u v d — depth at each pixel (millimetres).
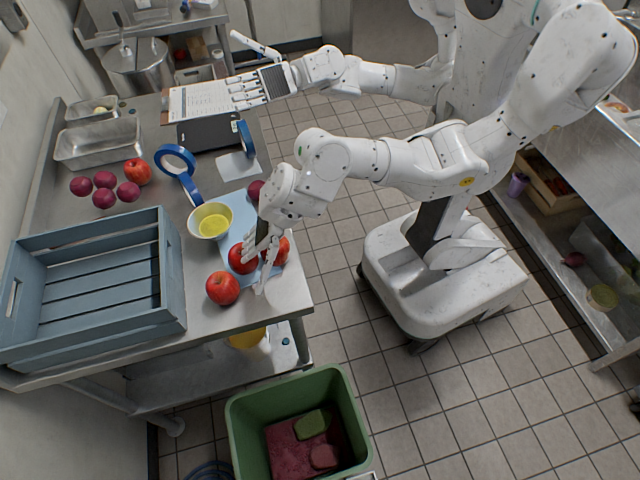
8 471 768
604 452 1435
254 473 1215
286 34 3126
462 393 1589
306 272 1967
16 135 1095
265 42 3132
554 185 1986
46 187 1094
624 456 1423
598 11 513
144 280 923
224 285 833
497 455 1449
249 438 1301
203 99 1362
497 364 1654
